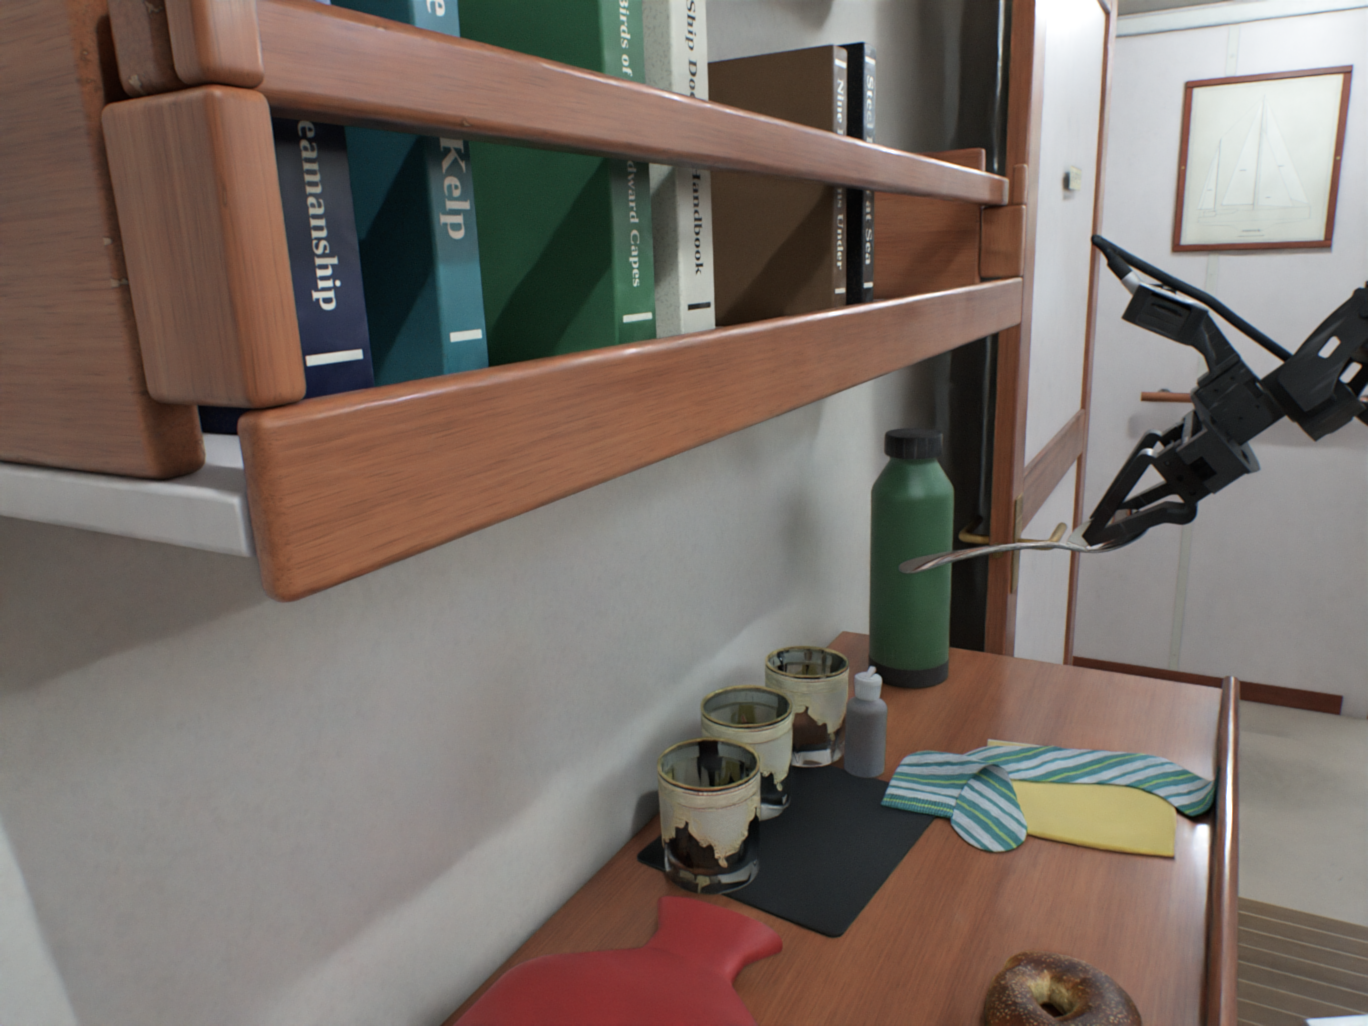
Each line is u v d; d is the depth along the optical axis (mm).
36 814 408
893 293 1138
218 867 489
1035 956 653
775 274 758
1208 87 2723
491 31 479
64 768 417
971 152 1059
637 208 489
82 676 420
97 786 431
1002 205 1055
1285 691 3009
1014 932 711
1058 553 1898
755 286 769
